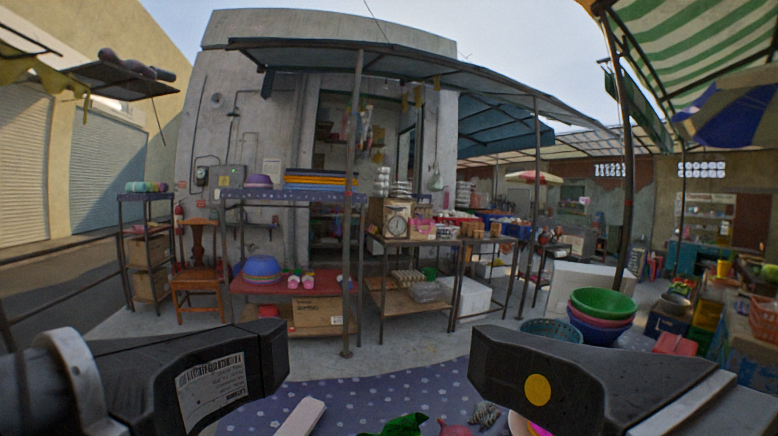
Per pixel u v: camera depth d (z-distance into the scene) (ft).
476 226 7.688
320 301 6.119
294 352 5.531
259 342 0.224
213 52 8.283
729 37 1.613
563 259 16.921
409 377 1.938
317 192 5.504
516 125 16.054
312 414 1.284
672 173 11.554
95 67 3.197
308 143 9.840
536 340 0.223
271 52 5.334
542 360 0.185
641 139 11.523
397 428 1.185
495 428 1.243
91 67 2.975
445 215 8.705
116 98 5.879
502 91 8.210
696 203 9.617
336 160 17.724
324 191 5.567
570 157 22.623
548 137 15.374
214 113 8.828
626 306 2.134
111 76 4.074
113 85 4.585
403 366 5.433
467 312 7.729
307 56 5.829
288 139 10.152
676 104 4.281
